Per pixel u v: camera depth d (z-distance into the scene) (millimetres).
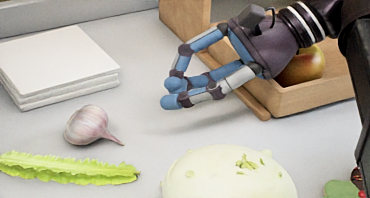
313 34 769
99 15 1025
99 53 898
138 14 1047
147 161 787
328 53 946
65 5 987
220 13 1056
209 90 750
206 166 657
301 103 840
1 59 881
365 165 580
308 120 854
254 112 859
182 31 974
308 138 827
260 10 702
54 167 751
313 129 841
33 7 966
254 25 708
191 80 804
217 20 1039
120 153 796
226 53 901
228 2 1084
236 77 752
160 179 764
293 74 837
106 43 980
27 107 846
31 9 967
